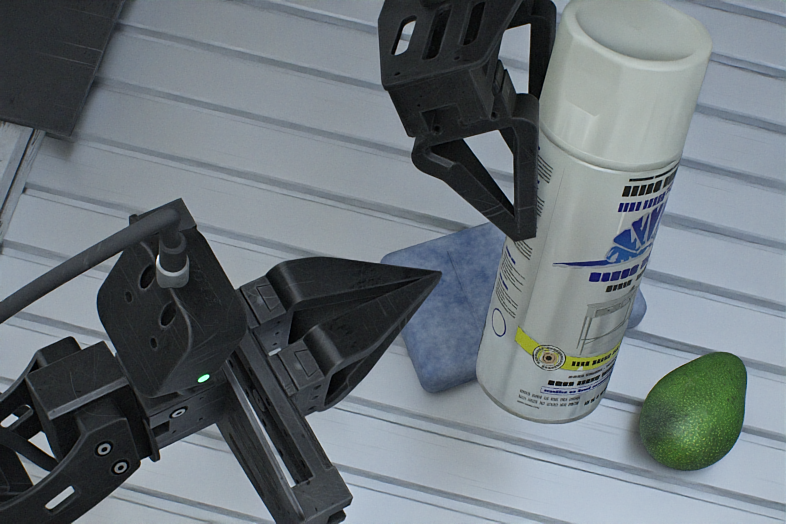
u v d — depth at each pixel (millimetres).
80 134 963
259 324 608
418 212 949
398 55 574
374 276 630
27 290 474
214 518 876
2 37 931
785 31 1019
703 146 979
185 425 596
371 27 1006
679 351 933
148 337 518
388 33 594
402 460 883
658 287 937
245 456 609
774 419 906
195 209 941
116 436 562
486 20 570
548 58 659
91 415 560
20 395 594
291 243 935
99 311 538
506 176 966
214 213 941
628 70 584
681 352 933
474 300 894
